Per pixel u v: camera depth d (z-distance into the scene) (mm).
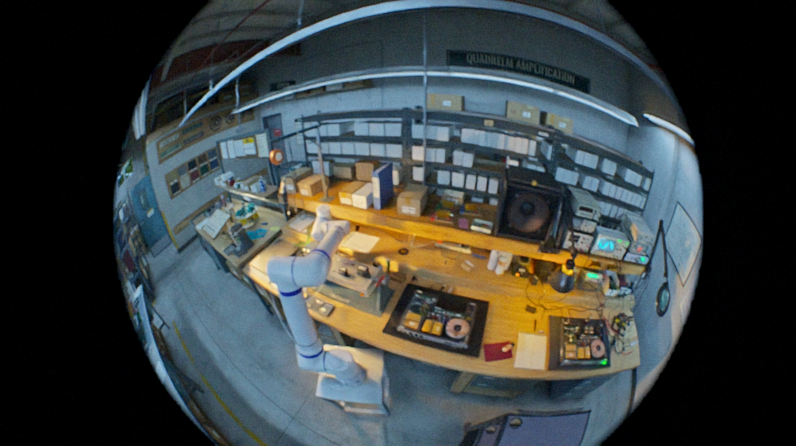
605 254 1116
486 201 2052
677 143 703
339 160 4433
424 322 1310
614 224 1443
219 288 2378
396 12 504
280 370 1602
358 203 1699
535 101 2610
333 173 2363
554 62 2117
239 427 774
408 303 1447
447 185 1880
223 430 581
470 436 1014
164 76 684
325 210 1465
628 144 2046
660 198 1262
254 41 2172
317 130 1516
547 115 2315
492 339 1191
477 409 1363
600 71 1761
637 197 1151
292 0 1312
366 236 1995
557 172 1456
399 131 1794
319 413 1284
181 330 1466
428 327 1239
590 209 1054
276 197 2141
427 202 1781
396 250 1835
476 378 1237
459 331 1203
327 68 3423
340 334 1575
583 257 1184
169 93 1138
